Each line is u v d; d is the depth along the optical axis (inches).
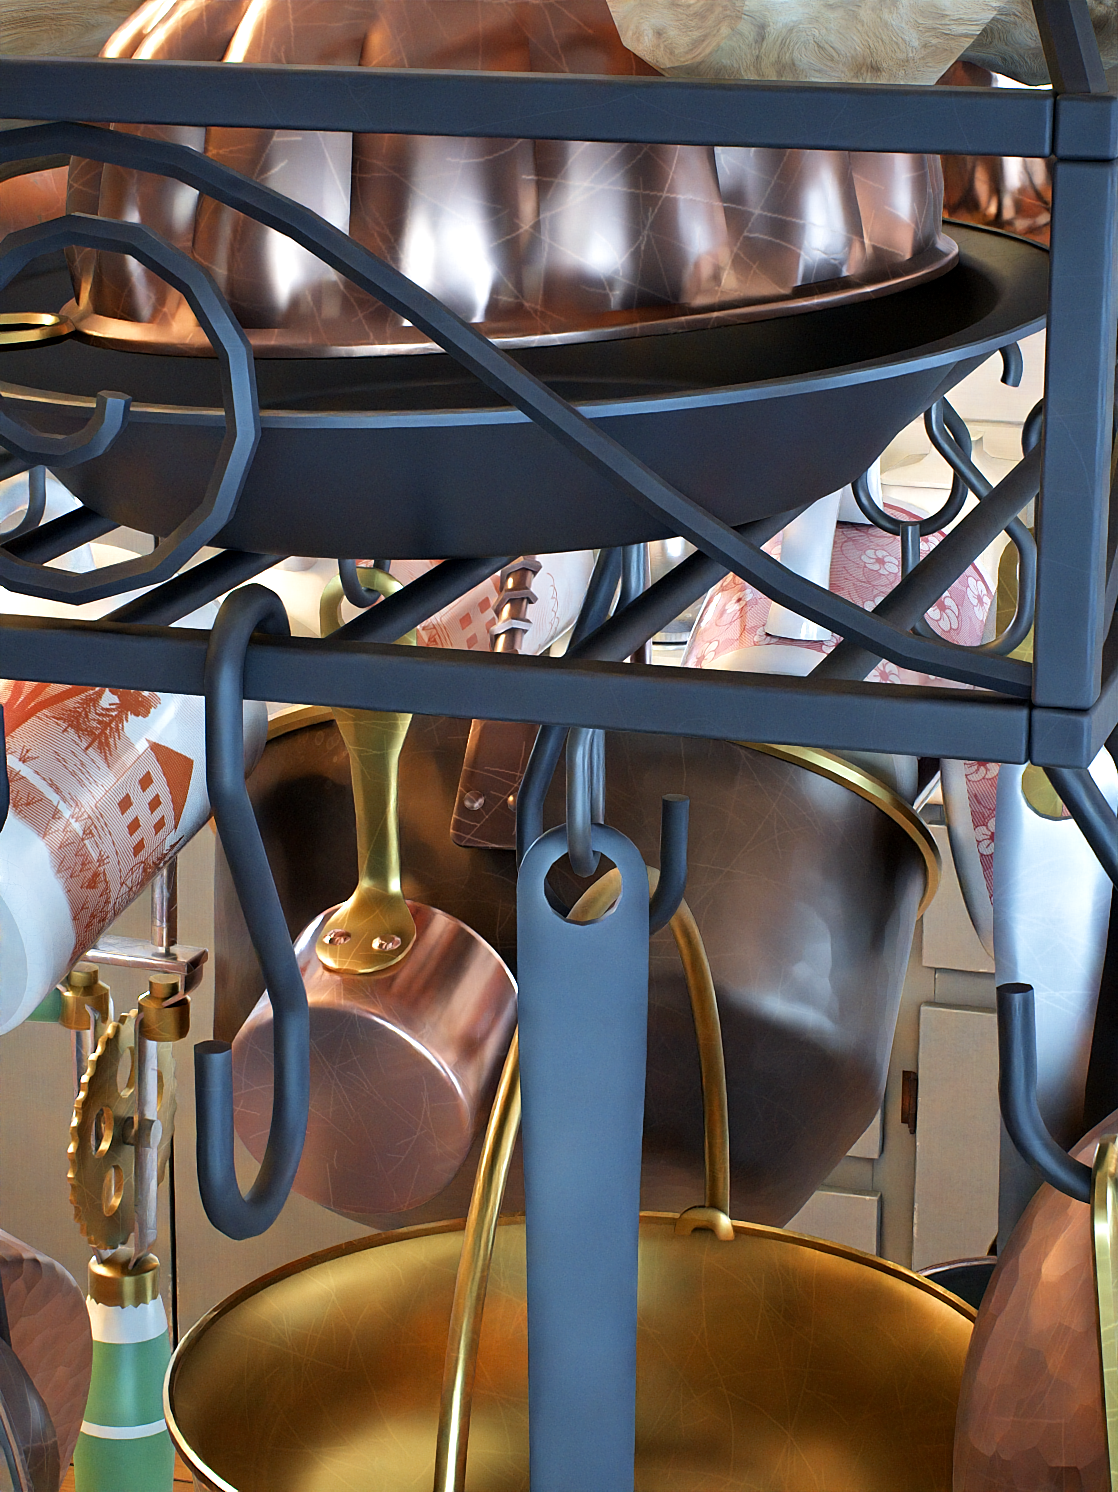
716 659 38.73
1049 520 18.68
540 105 18.91
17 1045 160.40
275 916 20.81
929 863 39.16
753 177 22.74
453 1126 33.47
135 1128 39.92
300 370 26.81
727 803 36.72
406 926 34.01
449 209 22.03
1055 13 18.34
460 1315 28.52
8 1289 35.34
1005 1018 21.40
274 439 21.30
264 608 20.20
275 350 22.23
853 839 37.59
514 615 36.45
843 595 39.14
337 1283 34.97
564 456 21.35
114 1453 40.60
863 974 37.59
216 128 22.23
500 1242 35.81
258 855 20.47
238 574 22.50
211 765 20.05
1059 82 18.29
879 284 23.40
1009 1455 25.14
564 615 43.85
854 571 39.52
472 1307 28.53
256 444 20.03
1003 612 35.32
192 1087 158.40
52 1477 22.35
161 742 35.79
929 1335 34.13
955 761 38.14
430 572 22.13
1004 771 28.14
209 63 19.54
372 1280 35.20
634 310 22.44
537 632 43.37
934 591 22.08
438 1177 33.81
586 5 22.29
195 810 36.47
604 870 36.10
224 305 19.86
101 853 34.97
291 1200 158.37
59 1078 160.20
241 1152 158.50
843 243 23.19
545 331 22.23
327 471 21.46
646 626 21.17
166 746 35.83
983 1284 38.00
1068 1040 28.55
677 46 19.35
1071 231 18.29
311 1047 33.48
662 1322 35.92
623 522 22.02
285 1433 34.49
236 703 19.97
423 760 36.76
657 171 22.32
